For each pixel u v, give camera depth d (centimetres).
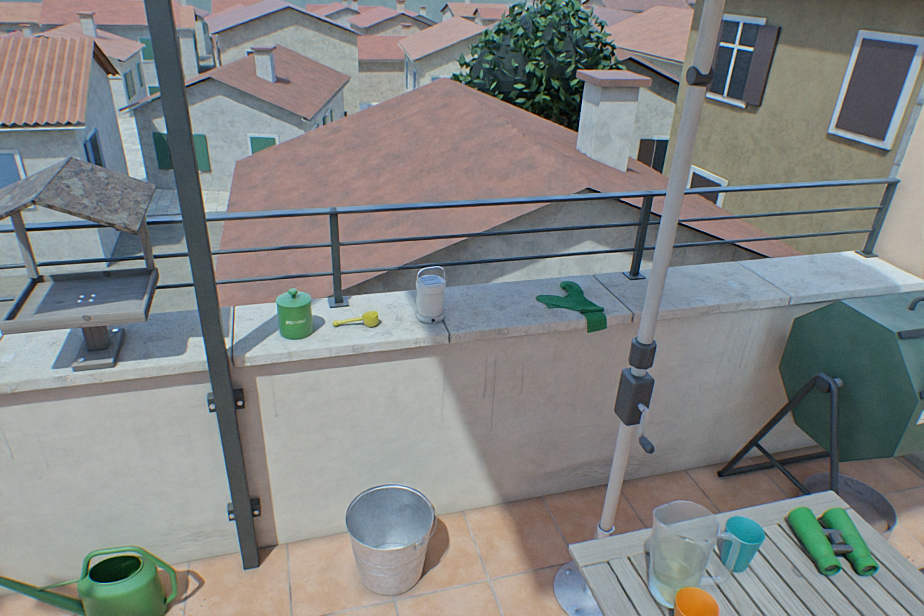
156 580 192.2
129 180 176.2
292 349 187.3
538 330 208.2
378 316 206.7
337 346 190.5
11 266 179.6
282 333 191.9
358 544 196.9
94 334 176.5
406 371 205.0
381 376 203.3
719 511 247.0
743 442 269.6
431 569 217.9
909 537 239.4
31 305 169.2
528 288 229.3
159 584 194.2
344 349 191.6
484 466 234.4
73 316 161.4
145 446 191.7
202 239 159.0
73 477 189.9
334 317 205.0
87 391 178.4
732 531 135.4
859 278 249.1
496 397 220.5
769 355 248.7
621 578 131.1
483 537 231.0
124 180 174.6
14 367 173.5
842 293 239.5
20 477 185.1
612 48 1662.0
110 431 186.2
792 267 256.0
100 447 187.7
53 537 197.7
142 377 178.0
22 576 201.3
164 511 204.6
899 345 187.8
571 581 215.0
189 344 187.3
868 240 268.0
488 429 226.4
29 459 183.2
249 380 190.9
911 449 194.3
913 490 261.7
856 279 248.2
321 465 213.4
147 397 184.3
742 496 254.7
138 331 192.5
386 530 223.7
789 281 243.9
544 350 216.6
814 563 137.1
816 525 139.0
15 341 184.9
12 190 163.0
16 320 158.3
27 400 174.9
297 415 201.4
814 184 244.0
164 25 135.7
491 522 237.4
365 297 218.0
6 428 177.0
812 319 217.7
